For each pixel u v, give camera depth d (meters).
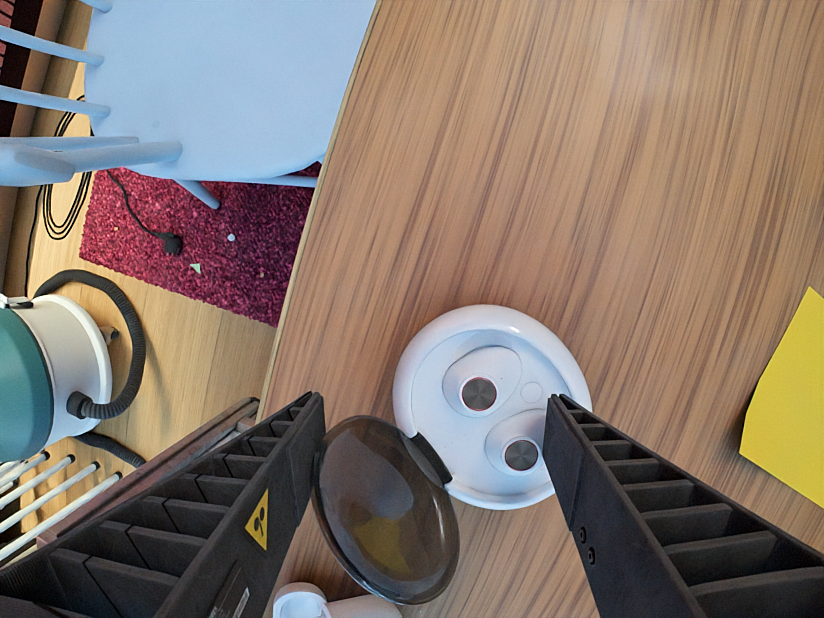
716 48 0.144
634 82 0.150
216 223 0.926
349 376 0.175
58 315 0.832
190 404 1.002
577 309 0.163
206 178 0.466
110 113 0.461
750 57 0.143
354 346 0.173
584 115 0.154
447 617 0.185
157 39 0.450
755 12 0.140
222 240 0.931
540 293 0.164
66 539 0.060
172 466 0.624
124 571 0.056
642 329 0.162
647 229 0.157
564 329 0.165
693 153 0.151
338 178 0.166
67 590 0.058
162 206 0.935
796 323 0.154
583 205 0.158
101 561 0.057
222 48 0.445
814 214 0.148
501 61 0.155
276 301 0.933
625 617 0.066
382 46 0.158
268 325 0.959
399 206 0.165
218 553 0.065
